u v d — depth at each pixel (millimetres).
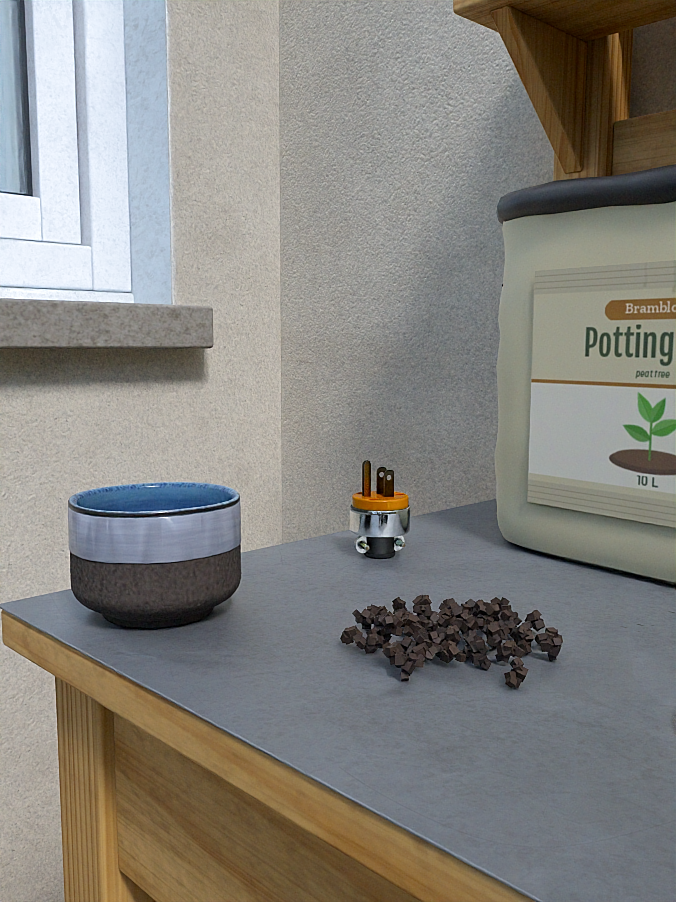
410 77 879
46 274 931
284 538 1093
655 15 621
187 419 978
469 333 854
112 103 966
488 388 843
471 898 220
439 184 864
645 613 420
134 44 959
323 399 1017
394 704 313
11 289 907
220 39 960
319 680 335
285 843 322
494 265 825
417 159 882
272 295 1048
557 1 596
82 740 421
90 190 959
